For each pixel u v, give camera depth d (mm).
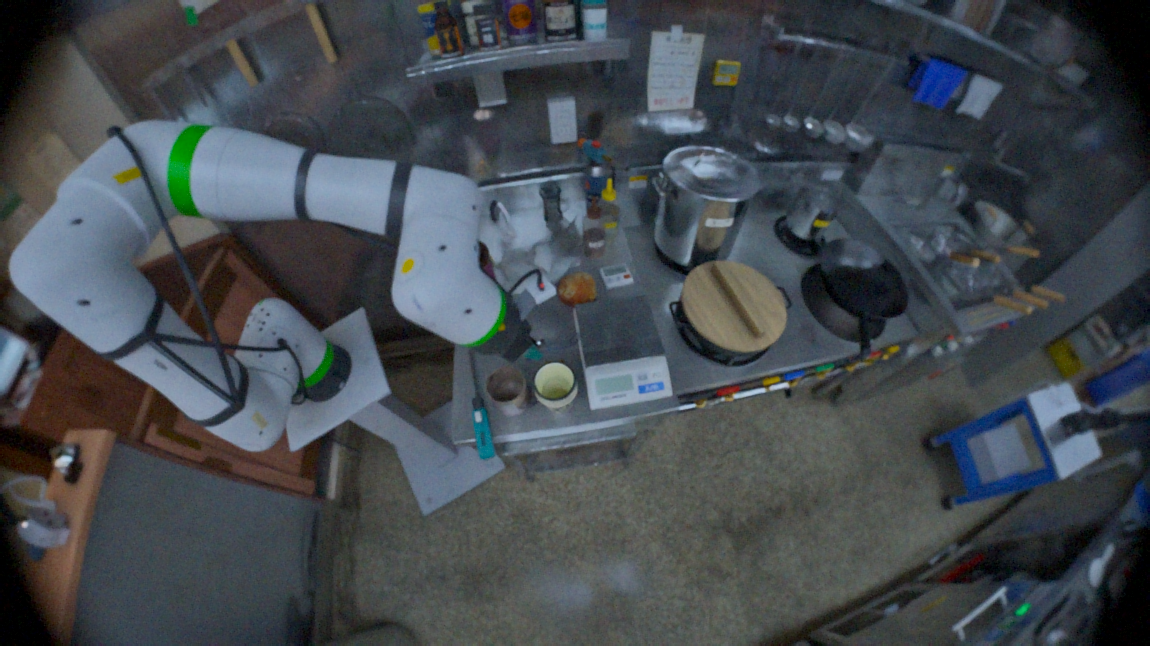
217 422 375
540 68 766
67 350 968
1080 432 586
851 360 927
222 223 901
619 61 773
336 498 1321
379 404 878
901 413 1386
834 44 665
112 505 412
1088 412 567
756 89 856
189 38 452
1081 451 594
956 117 893
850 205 1154
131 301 225
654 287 1069
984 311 786
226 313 916
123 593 358
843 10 638
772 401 1498
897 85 814
